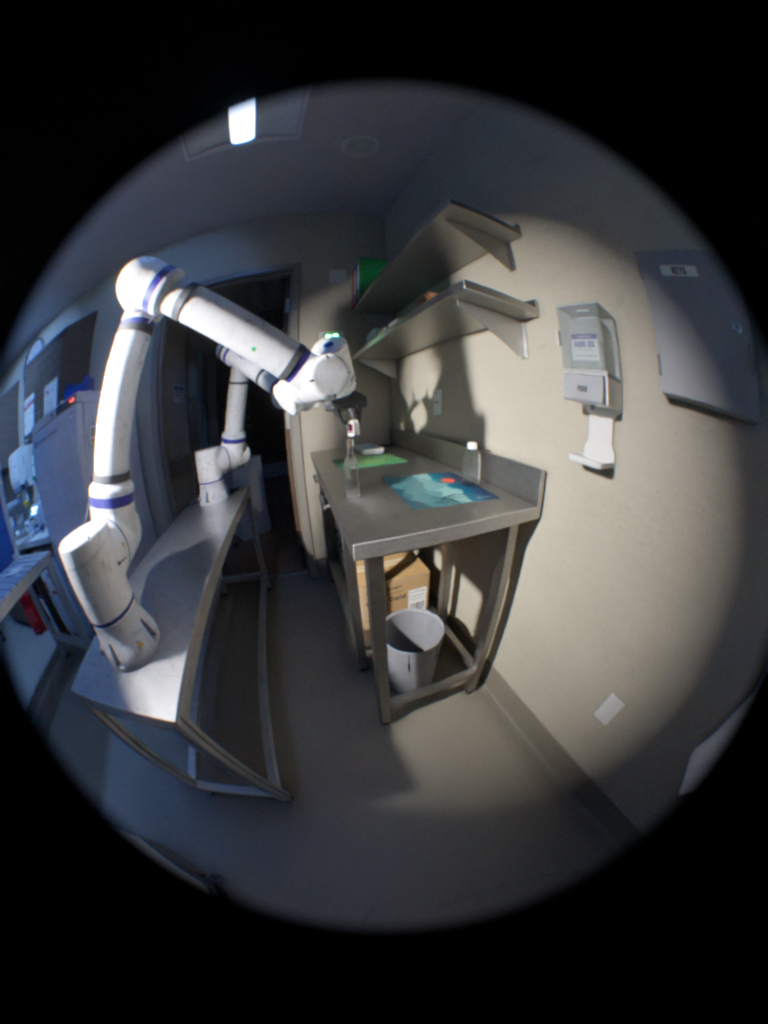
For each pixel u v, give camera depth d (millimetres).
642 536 378
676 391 203
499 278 608
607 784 230
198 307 315
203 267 940
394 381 1638
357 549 542
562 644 621
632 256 163
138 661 297
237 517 1164
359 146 380
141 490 1190
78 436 508
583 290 356
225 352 991
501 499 751
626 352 324
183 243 746
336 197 885
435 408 1208
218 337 386
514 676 838
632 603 394
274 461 4764
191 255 841
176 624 457
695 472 223
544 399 622
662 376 225
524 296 551
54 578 444
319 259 1230
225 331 378
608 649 446
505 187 329
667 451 290
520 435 749
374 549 555
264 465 4718
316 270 1260
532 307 516
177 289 264
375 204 1017
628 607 405
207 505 1242
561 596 642
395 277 890
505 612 908
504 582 783
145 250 564
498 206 417
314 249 1184
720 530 161
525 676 776
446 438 1178
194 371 3079
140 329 308
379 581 620
